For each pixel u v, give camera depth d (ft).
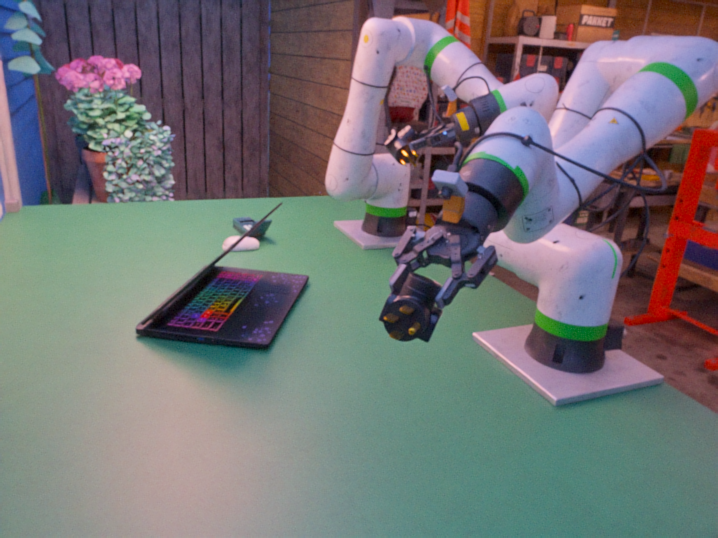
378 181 5.636
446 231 2.589
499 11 15.706
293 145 12.726
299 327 4.033
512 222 3.059
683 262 12.045
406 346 3.866
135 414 2.977
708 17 18.441
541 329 3.656
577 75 3.902
